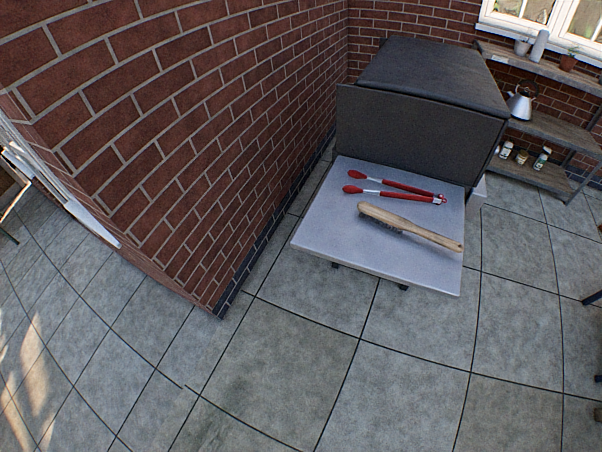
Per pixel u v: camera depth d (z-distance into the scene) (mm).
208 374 1070
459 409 858
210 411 954
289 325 1215
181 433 880
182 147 725
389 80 555
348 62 1963
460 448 747
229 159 967
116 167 534
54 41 297
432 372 991
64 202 1633
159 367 1087
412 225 538
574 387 768
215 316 1259
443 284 479
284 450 839
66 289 1395
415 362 1034
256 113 1035
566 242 1301
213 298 1124
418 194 635
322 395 988
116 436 837
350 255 546
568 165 1602
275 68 1047
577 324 959
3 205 2177
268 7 837
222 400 989
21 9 224
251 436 882
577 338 913
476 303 1168
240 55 814
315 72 1447
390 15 1515
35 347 1105
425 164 663
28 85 287
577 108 1268
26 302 1321
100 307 1308
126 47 441
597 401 689
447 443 773
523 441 693
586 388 745
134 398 973
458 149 580
